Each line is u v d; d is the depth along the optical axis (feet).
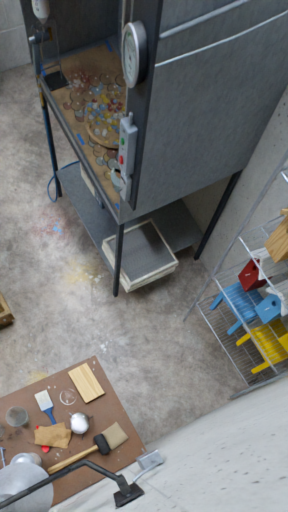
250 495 0.981
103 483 3.563
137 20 3.096
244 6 3.583
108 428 4.192
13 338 7.604
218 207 6.739
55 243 8.277
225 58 3.935
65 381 4.325
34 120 9.091
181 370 7.631
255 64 4.212
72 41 6.050
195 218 7.829
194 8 3.350
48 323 7.745
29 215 8.422
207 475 1.487
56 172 7.879
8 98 9.193
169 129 4.346
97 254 8.270
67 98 5.914
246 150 5.501
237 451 1.682
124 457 4.118
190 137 4.641
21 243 8.220
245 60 4.093
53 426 4.124
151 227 7.421
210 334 7.896
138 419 7.286
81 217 7.638
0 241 8.198
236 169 5.805
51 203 8.543
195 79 3.952
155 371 7.591
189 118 4.363
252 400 4.577
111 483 3.155
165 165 4.851
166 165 4.861
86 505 2.548
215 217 6.947
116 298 8.004
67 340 7.666
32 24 5.625
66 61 6.084
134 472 3.072
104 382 4.350
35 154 8.853
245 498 0.977
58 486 3.991
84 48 6.170
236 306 6.181
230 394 7.546
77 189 7.806
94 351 7.634
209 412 7.352
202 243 7.754
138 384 7.491
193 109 4.279
